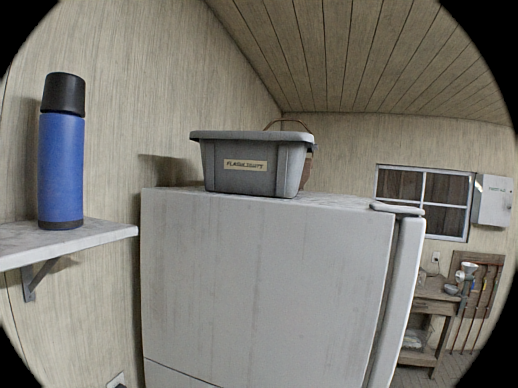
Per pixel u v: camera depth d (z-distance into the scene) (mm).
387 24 947
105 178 600
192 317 637
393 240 478
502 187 1833
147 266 672
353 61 1338
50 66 422
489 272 2015
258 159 611
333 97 1993
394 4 807
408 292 464
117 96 602
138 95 672
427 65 1232
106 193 608
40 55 395
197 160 1028
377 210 475
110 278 641
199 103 995
